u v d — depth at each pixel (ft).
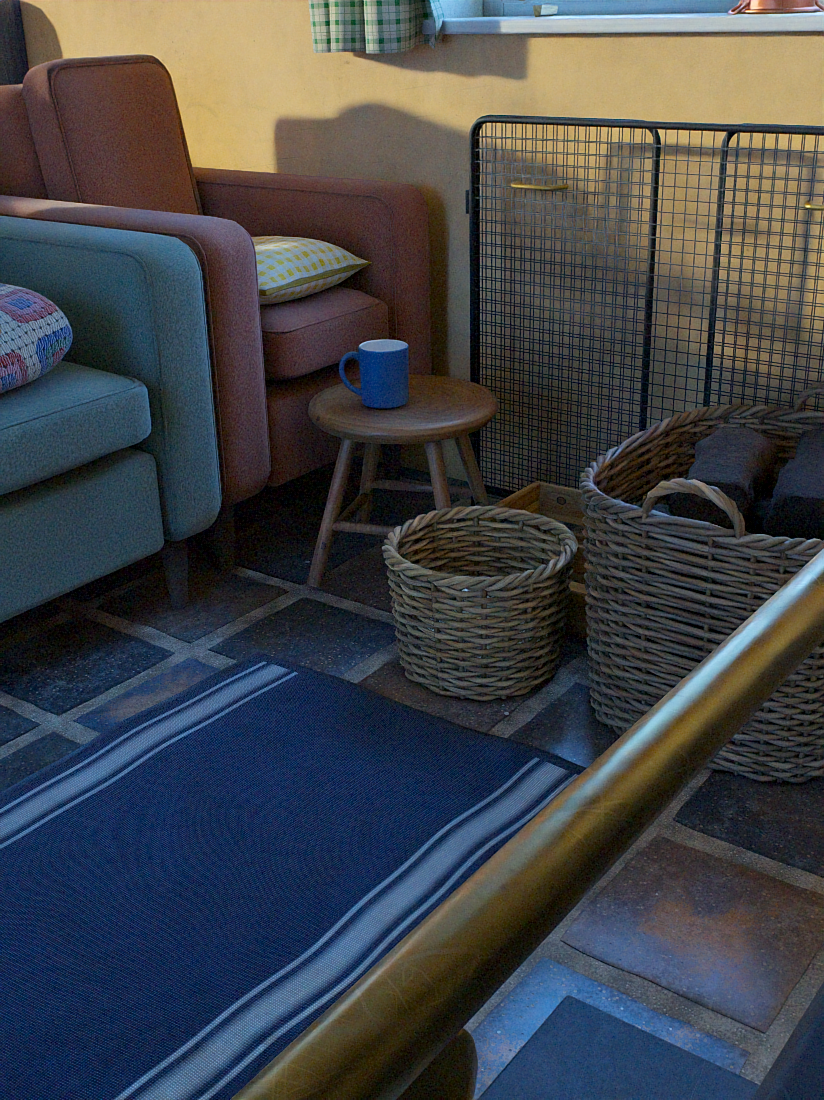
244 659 6.224
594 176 7.219
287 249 7.184
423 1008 0.607
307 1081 0.558
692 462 6.227
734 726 0.866
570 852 0.712
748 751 5.136
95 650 6.393
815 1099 0.508
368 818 4.992
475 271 7.383
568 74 7.109
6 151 7.538
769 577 4.769
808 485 5.105
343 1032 0.584
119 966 4.253
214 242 6.351
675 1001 4.079
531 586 5.604
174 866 4.742
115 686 6.064
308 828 4.941
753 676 0.897
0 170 7.629
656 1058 3.830
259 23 8.283
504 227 7.685
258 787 5.208
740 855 4.763
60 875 4.708
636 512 4.981
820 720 5.020
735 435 5.697
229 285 6.448
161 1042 3.936
